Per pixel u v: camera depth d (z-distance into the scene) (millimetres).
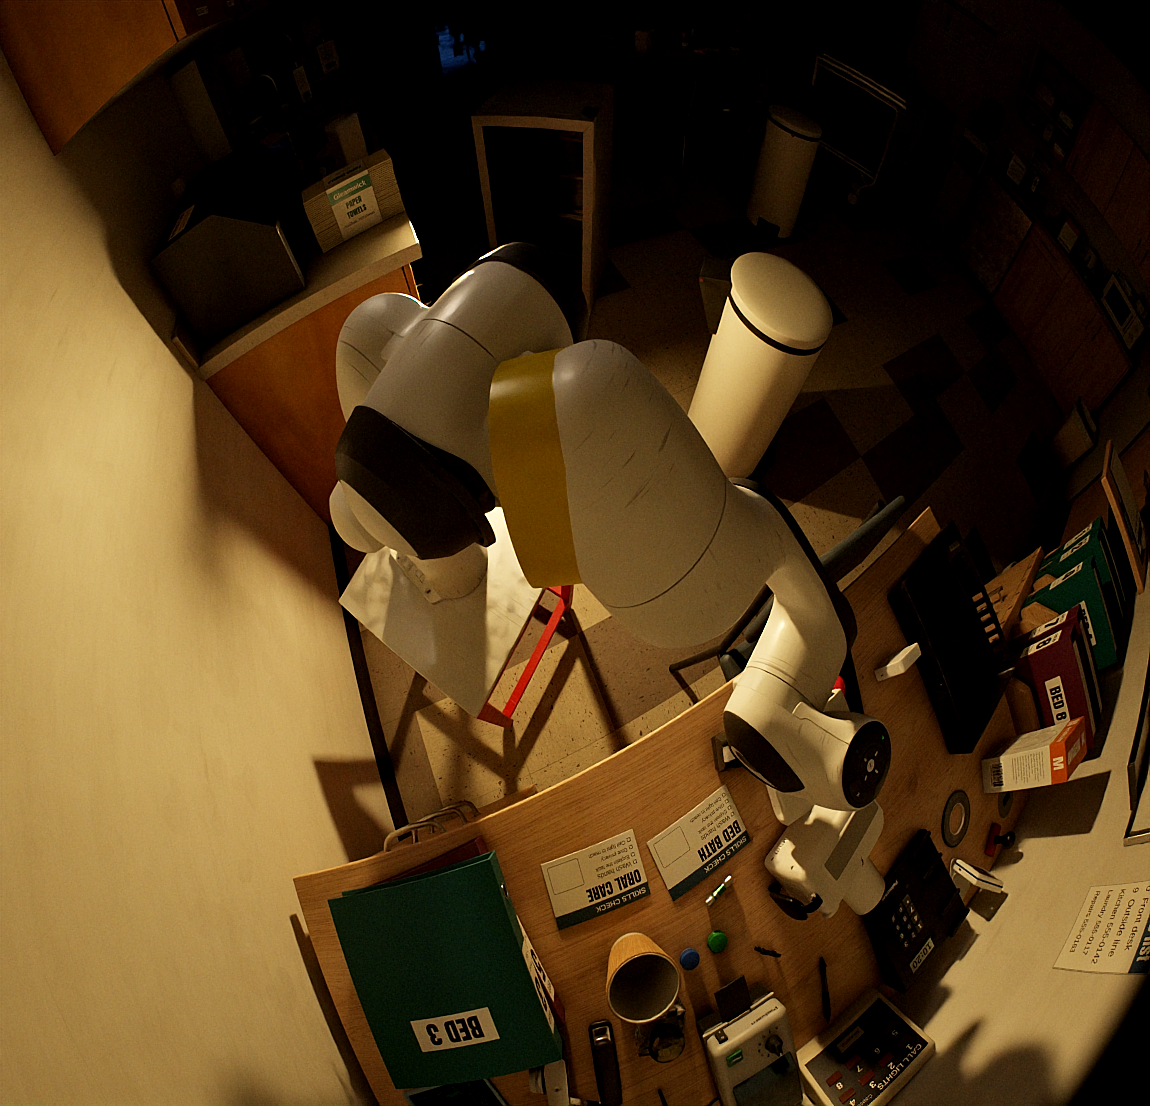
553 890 534
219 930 378
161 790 408
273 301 854
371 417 236
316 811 787
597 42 2043
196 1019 247
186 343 787
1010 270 1599
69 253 400
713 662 1323
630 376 203
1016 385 1596
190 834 424
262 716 743
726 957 451
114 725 368
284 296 858
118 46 276
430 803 1244
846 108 3467
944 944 321
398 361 250
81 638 356
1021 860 280
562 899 527
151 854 337
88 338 460
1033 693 428
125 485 525
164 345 714
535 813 586
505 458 209
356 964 425
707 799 559
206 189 717
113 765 340
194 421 798
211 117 903
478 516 237
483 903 459
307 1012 431
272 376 979
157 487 617
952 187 1946
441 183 2656
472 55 4266
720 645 931
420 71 4180
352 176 820
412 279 967
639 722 1282
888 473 1494
